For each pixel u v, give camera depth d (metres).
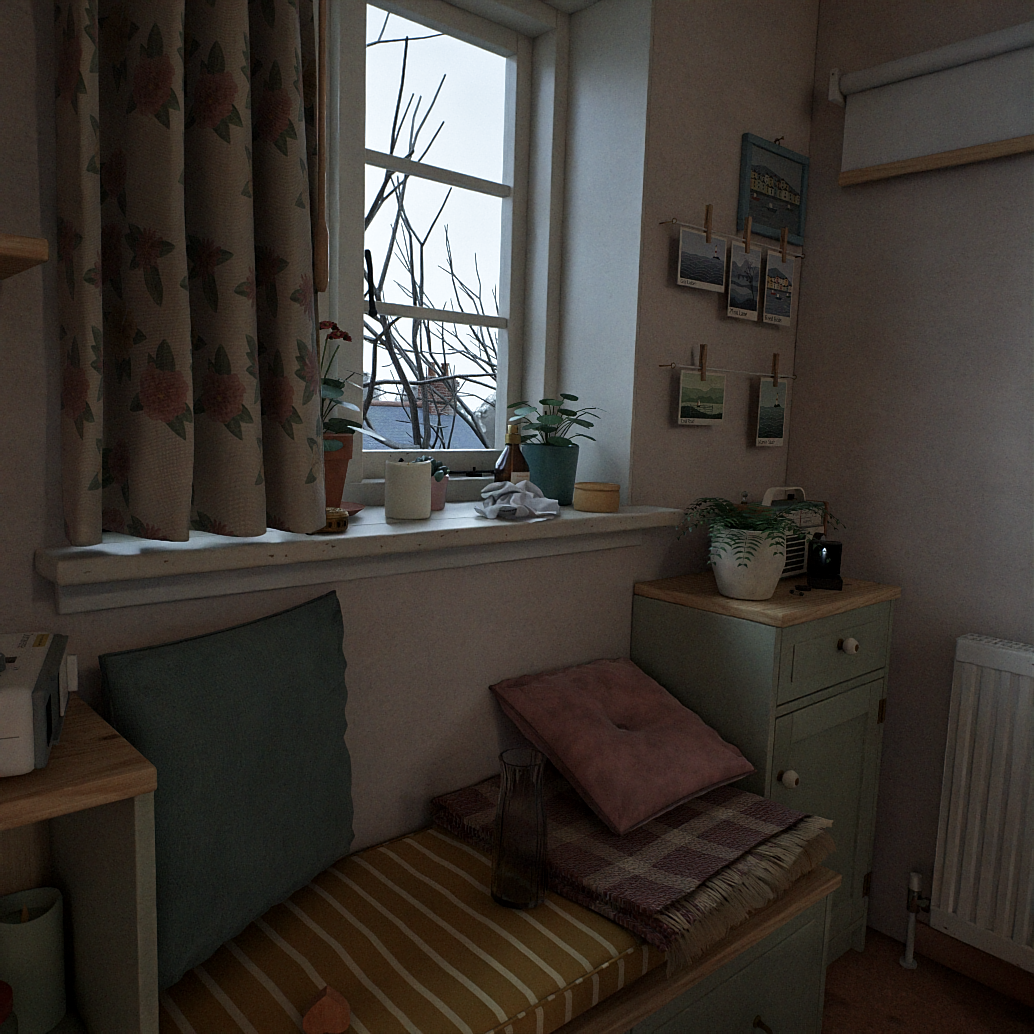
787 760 1.600
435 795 1.480
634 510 1.641
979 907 1.727
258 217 1.064
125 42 0.957
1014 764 1.662
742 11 1.792
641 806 1.348
